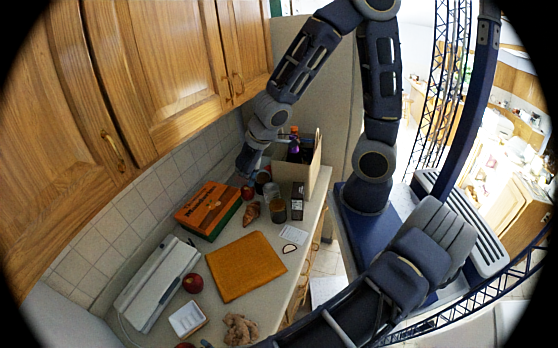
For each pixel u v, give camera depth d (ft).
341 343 0.489
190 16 1.177
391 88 1.060
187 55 1.307
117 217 1.858
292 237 2.485
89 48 0.647
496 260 0.835
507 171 2.988
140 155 1.154
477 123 0.733
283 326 2.381
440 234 0.654
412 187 1.939
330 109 3.110
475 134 0.781
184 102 1.445
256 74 2.406
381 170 1.335
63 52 0.485
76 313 1.079
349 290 0.630
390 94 1.083
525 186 2.184
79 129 0.728
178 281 1.885
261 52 2.354
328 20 0.847
